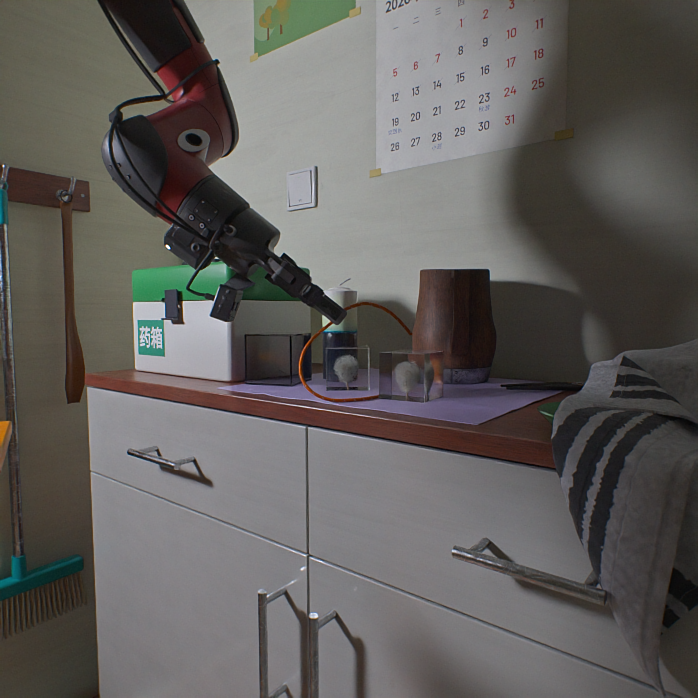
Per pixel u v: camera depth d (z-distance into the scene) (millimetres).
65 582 1208
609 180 788
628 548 386
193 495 777
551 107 832
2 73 1102
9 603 1120
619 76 771
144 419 849
